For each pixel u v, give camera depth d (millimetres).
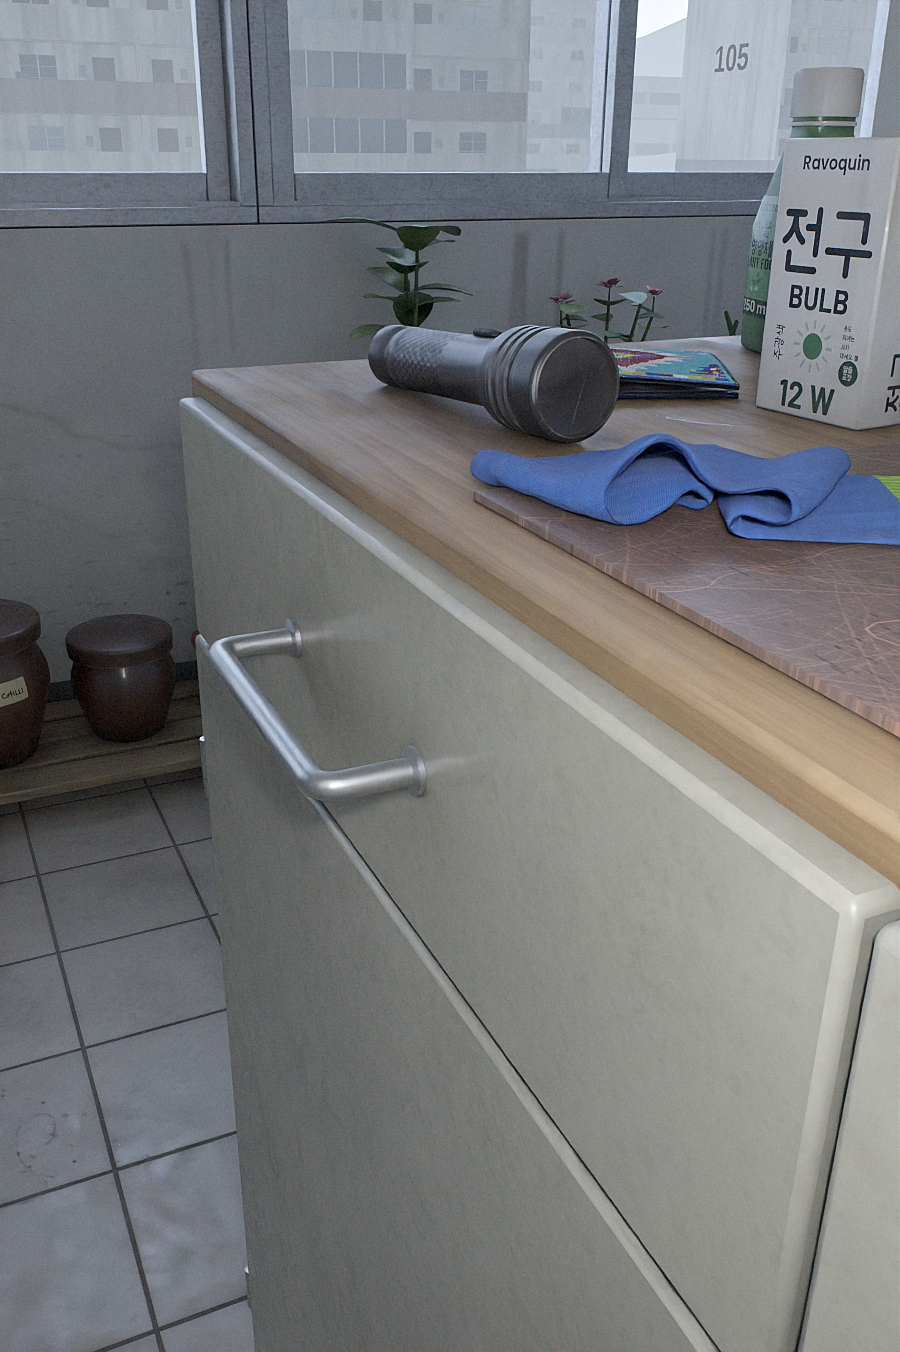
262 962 669
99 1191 1199
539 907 323
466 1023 389
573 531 360
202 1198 1192
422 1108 446
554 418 474
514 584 332
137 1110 1301
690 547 346
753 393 591
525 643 316
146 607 2122
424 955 418
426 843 395
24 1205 1182
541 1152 349
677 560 335
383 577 391
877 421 515
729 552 342
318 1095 597
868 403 508
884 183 474
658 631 295
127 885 1699
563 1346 358
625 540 352
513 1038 354
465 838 363
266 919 641
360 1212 558
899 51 741
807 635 283
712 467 383
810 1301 237
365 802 448
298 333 2050
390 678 401
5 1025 1426
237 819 668
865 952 212
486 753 338
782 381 541
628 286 2279
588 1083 313
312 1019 582
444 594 352
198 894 1680
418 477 434
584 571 337
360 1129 533
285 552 491
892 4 740
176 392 2002
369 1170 531
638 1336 310
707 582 318
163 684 1935
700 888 249
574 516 375
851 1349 227
